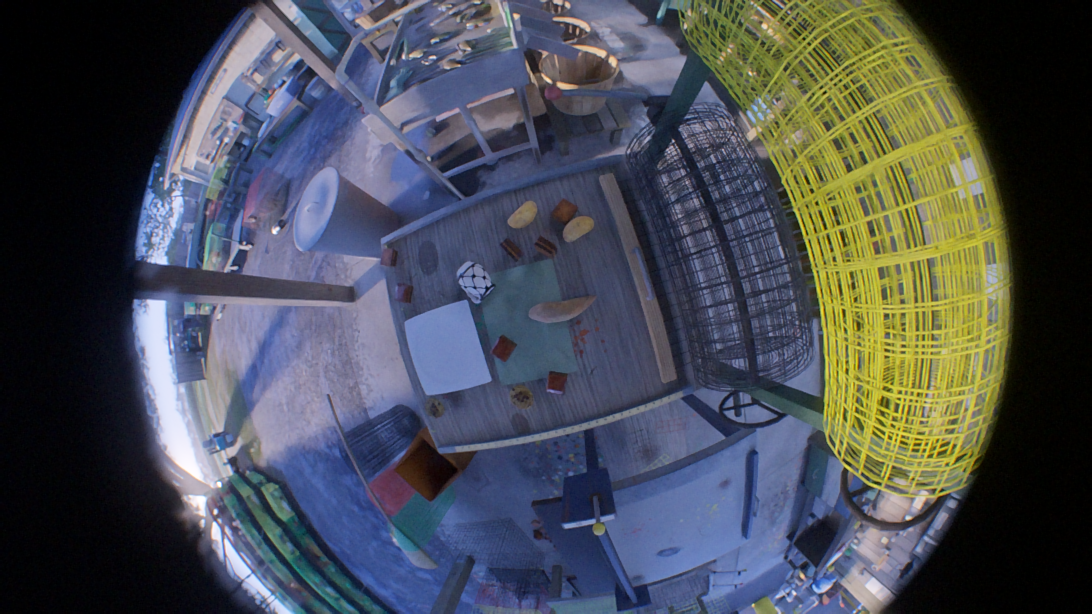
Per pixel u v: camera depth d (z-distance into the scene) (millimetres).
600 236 709
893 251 728
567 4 1023
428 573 1400
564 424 691
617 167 717
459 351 687
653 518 615
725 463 608
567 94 419
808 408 305
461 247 712
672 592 960
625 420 1239
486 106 1565
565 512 536
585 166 695
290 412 1484
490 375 698
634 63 1575
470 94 731
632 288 703
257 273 1556
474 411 694
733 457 609
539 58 1167
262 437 1463
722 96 1559
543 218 712
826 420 252
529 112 990
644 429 1235
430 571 1403
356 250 1198
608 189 692
